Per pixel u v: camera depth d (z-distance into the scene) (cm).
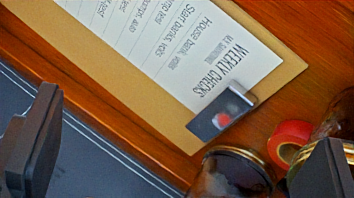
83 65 49.7
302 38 30.9
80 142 51.7
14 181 10.6
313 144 27.2
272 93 36.2
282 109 37.5
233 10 32.2
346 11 27.2
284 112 37.6
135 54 42.7
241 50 34.4
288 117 37.8
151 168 53.0
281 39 32.1
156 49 40.3
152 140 52.8
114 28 41.6
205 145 47.7
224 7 32.5
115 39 42.8
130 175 51.3
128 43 42.1
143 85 45.9
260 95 37.2
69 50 49.1
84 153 51.1
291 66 32.9
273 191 45.1
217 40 35.1
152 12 37.0
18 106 51.7
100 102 53.5
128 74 46.0
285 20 30.7
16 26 53.0
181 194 51.8
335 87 32.4
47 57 54.1
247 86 37.1
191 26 35.6
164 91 44.6
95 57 47.1
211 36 35.1
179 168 51.9
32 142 11.2
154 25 38.0
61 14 44.9
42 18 47.5
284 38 31.9
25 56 53.8
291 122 37.4
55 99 12.9
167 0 34.9
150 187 51.2
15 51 53.7
